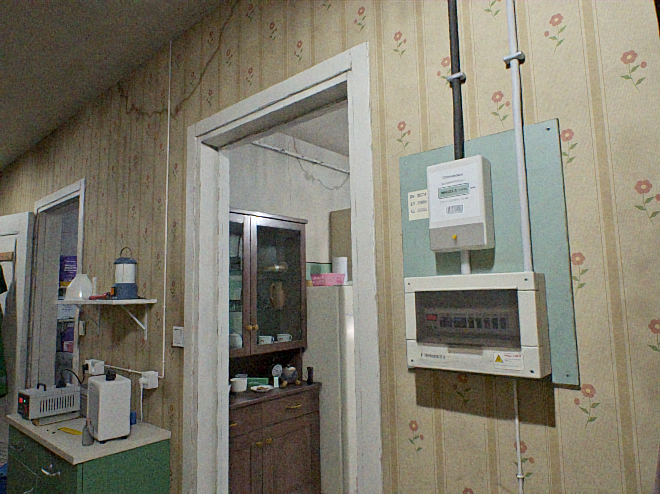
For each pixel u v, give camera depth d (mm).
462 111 1090
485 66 1059
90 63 2278
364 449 1195
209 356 1803
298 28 1510
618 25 880
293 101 1500
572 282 903
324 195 3656
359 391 1234
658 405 795
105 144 2521
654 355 805
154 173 2108
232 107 1710
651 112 834
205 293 1815
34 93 2590
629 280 839
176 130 2001
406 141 1191
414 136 1176
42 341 3168
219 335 1836
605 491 838
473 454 1011
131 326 2151
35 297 3169
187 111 1950
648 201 828
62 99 2679
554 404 908
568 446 885
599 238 877
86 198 2650
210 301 1830
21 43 2079
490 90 1047
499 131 1026
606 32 894
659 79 829
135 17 1913
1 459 3099
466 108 1084
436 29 1155
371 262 1225
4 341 3180
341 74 1365
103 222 2459
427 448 1086
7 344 3160
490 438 988
